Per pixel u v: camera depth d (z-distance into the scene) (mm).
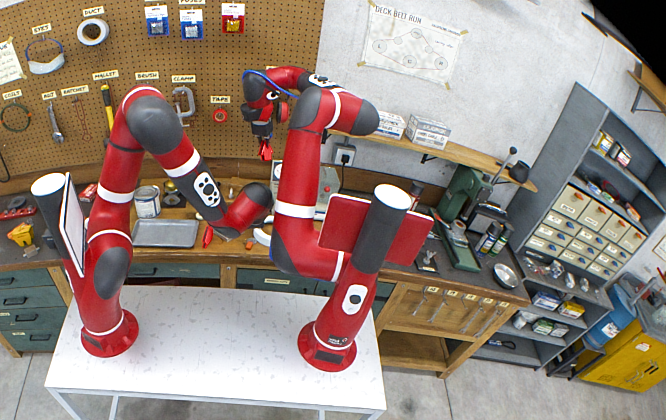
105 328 1096
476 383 2134
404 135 1165
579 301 1622
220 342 1195
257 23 849
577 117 688
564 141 841
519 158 1125
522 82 754
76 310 1270
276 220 858
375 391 1115
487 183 1092
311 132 665
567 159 870
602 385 2110
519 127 972
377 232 686
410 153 1321
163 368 1163
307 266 897
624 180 852
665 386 2092
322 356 1123
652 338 1329
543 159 1027
